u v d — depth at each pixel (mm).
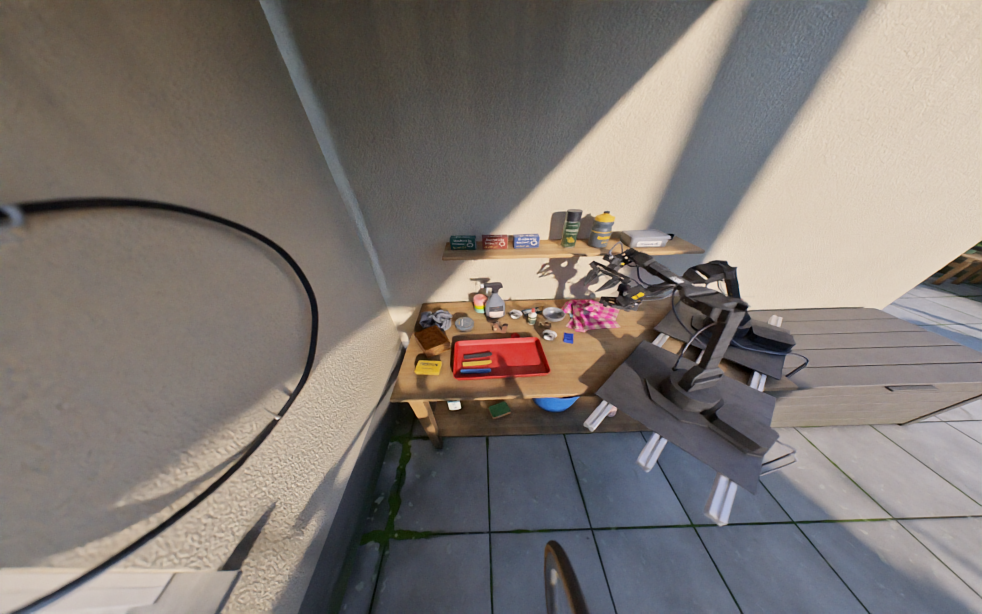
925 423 1364
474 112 818
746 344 982
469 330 1130
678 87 787
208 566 476
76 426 332
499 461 1248
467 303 1337
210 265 504
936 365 1086
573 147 892
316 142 854
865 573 906
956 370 1061
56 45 331
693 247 1015
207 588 468
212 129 521
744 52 737
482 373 930
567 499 1110
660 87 786
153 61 430
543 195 1003
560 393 853
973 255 2415
